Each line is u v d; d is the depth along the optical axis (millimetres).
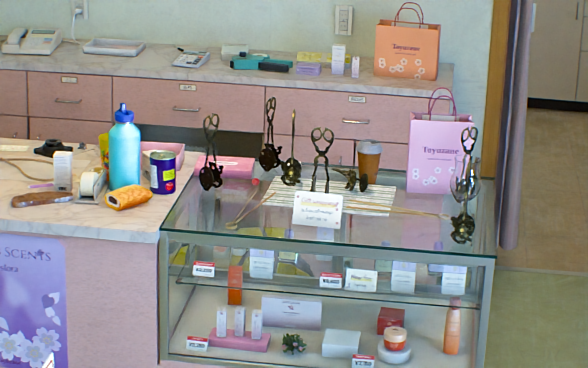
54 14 5427
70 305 3614
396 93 4907
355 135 4991
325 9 5263
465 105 5321
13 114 5156
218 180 3771
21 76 5094
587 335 5012
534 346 4916
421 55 4984
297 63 5121
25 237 3558
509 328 5056
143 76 5022
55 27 5446
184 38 5387
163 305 3573
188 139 5527
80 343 3653
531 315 5170
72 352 3667
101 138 3806
